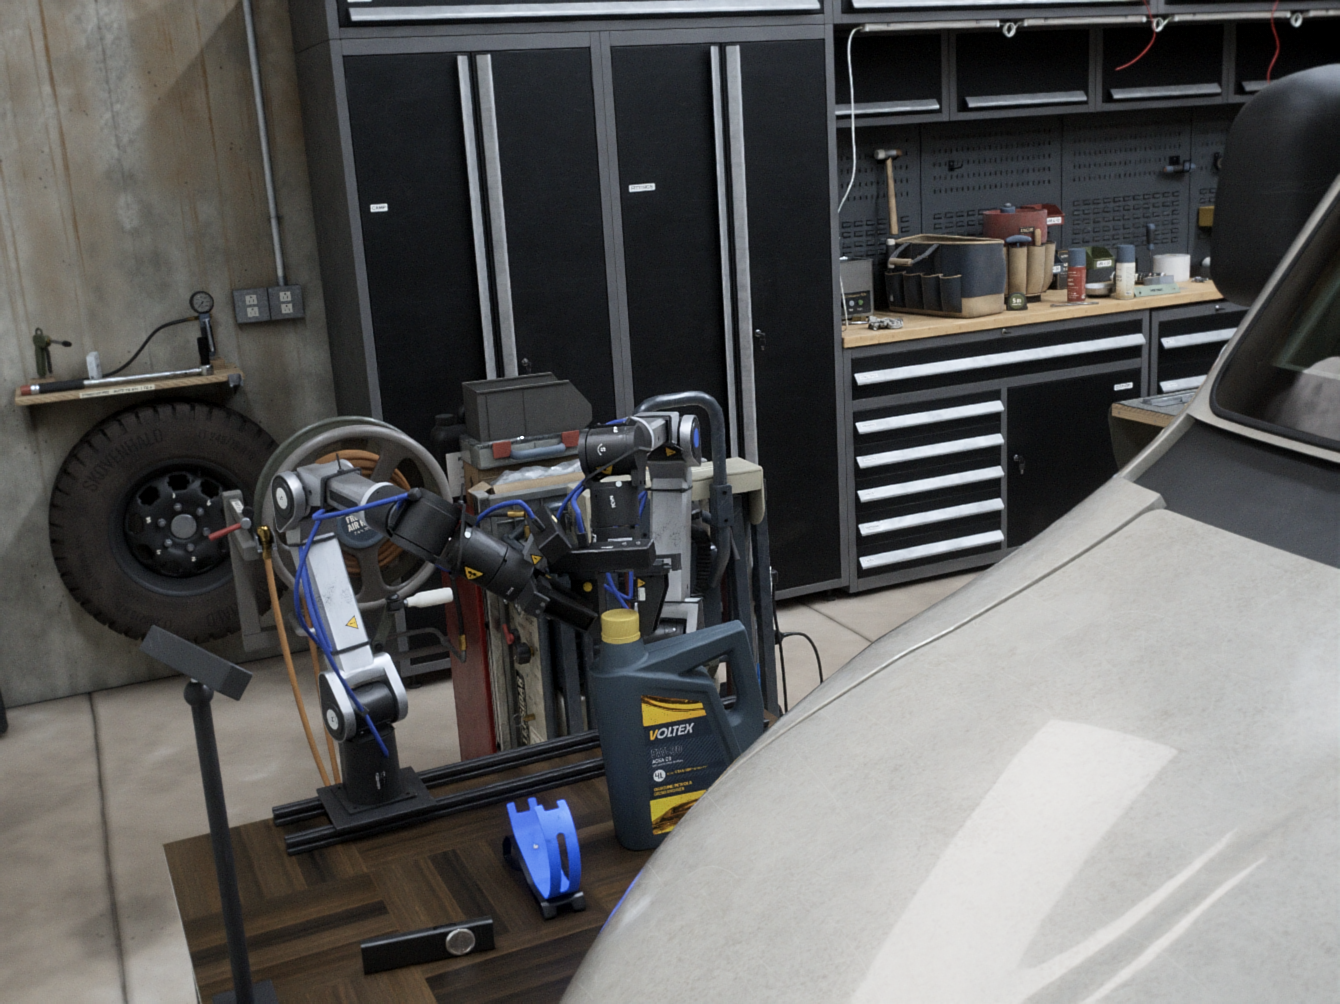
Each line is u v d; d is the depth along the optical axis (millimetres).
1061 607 1123
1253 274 1596
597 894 1616
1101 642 1045
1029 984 764
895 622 4811
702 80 4420
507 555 1608
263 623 4808
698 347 4602
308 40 4217
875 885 898
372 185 4074
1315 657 924
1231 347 1338
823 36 4557
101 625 4593
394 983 1468
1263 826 794
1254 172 1566
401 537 1618
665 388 4584
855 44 4971
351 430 3035
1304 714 875
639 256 4454
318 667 3164
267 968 1508
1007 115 5286
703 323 4592
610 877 1651
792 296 4705
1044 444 5264
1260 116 1554
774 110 4541
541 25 4178
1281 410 1197
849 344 4817
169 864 1743
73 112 4256
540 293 4346
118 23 4257
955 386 5046
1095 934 775
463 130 4148
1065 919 795
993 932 811
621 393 4523
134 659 4658
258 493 3110
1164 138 5850
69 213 4308
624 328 4481
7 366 4324
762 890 955
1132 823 842
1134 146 5796
